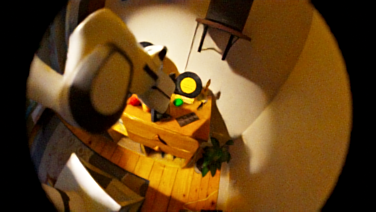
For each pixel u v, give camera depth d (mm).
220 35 499
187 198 899
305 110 348
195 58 639
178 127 533
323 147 164
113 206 226
